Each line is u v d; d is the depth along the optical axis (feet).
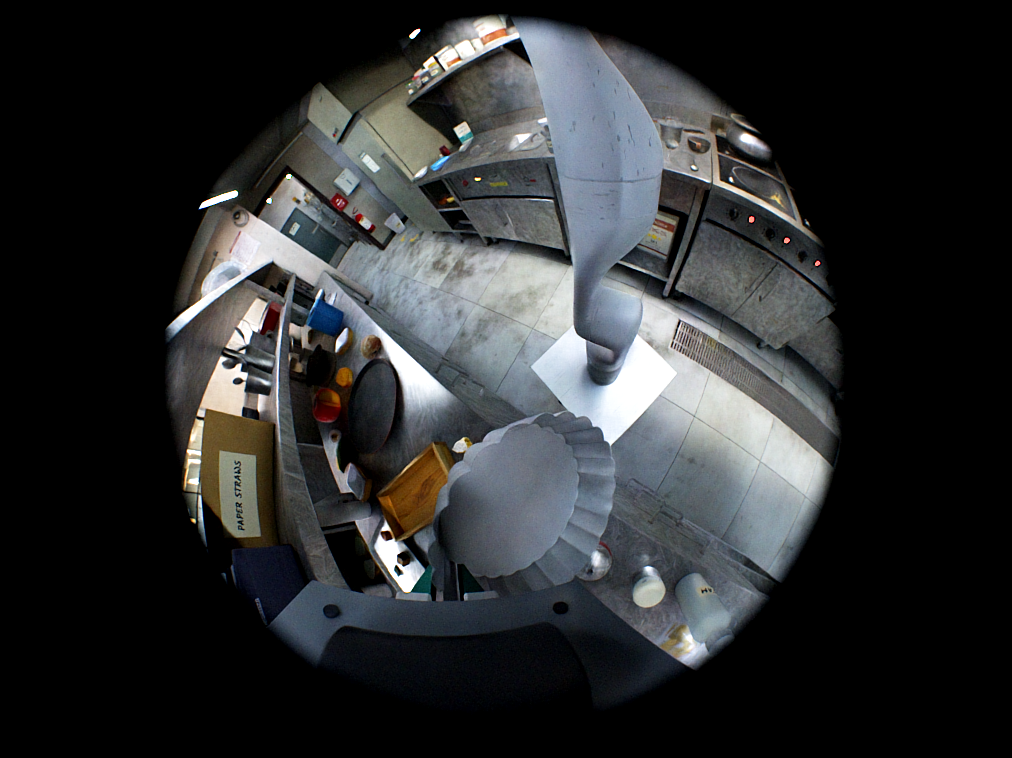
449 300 6.187
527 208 3.709
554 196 3.113
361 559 3.934
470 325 5.556
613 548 0.986
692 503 2.535
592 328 0.946
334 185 5.967
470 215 4.920
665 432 3.131
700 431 2.824
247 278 1.921
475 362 5.177
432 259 7.325
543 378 2.042
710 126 1.099
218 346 1.438
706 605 0.399
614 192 0.351
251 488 0.605
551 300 4.767
